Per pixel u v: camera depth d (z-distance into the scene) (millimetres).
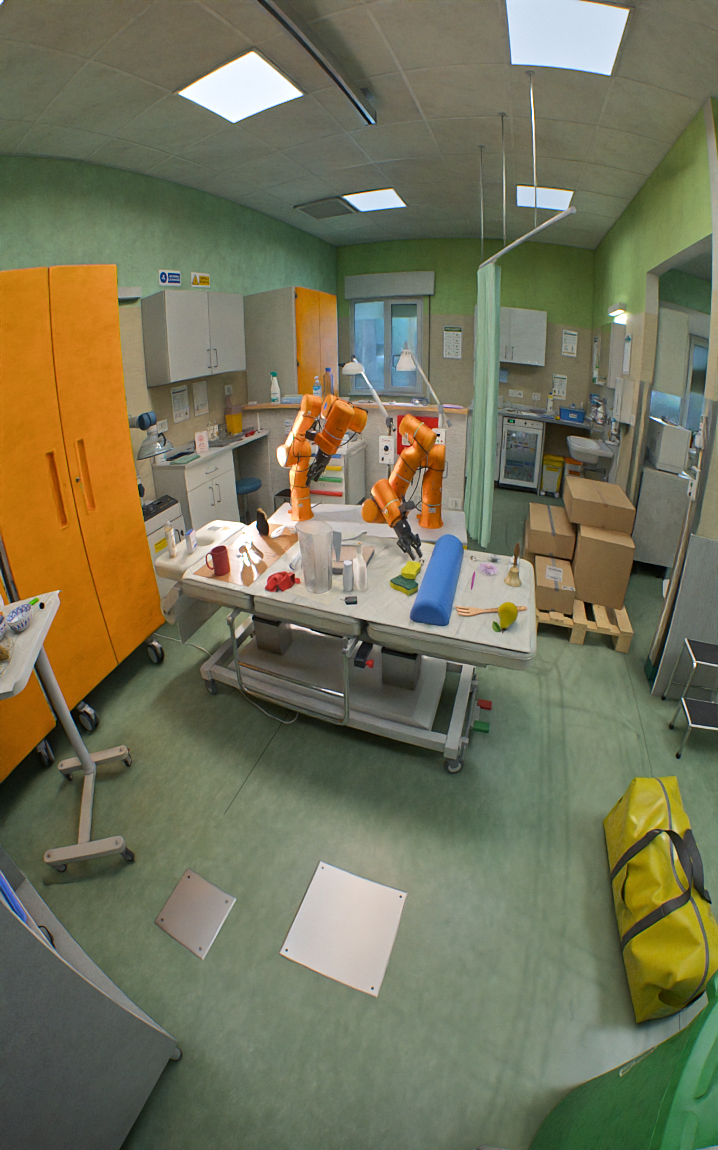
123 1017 539
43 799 1421
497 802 1626
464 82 1430
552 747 1852
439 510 2406
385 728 1772
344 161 2515
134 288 2237
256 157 2254
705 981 634
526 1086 706
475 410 2937
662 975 727
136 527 2082
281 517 2600
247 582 1719
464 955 1105
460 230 4329
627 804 1254
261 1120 632
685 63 696
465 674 2052
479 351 2718
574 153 1962
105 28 583
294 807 1621
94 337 1545
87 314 1464
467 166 2536
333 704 1893
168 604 1938
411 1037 885
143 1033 587
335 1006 968
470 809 1608
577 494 2720
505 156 2261
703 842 1258
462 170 2624
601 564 2531
